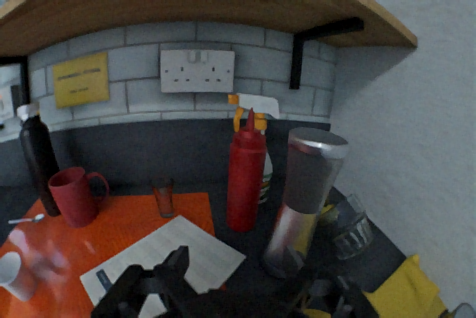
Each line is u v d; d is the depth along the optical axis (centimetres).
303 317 6.0
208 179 46.0
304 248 19.8
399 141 25.3
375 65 27.5
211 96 38.2
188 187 43.2
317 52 37.0
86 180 28.0
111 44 28.4
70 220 25.4
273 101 30.3
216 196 40.5
